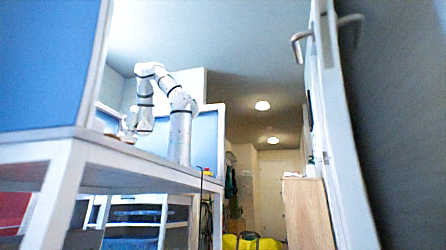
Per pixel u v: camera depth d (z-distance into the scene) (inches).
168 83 56.21
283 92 150.81
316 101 87.38
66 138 22.23
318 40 22.70
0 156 23.93
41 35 27.34
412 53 22.84
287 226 85.29
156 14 94.79
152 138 76.49
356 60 37.96
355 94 39.44
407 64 23.69
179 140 47.00
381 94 29.58
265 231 264.92
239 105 170.98
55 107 23.03
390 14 26.73
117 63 127.22
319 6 23.76
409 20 23.25
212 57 118.33
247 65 123.93
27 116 23.76
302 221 84.28
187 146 47.54
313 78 90.65
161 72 58.17
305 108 164.79
